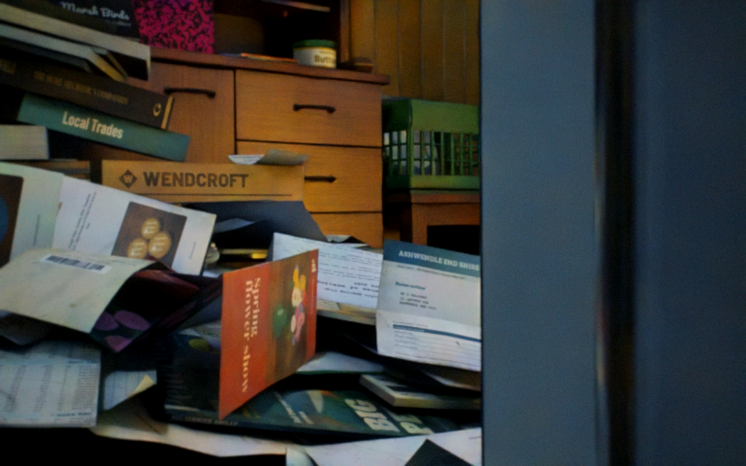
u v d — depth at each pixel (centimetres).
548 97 20.3
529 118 20.1
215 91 182.1
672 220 9.4
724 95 8.6
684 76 9.2
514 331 20.1
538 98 20.2
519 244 20.1
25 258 59.3
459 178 226.9
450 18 281.8
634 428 9.8
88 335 57.4
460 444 47.1
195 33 185.8
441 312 80.8
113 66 140.4
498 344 20.0
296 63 197.2
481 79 19.8
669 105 9.4
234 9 222.3
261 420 62.3
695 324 9.1
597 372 10.0
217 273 101.2
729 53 8.5
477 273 83.4
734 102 8.4
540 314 20.3
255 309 60.6
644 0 9.5
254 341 60.8
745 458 8.4
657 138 9.5
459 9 284.3
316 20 232.1
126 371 58.0
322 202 199.8
